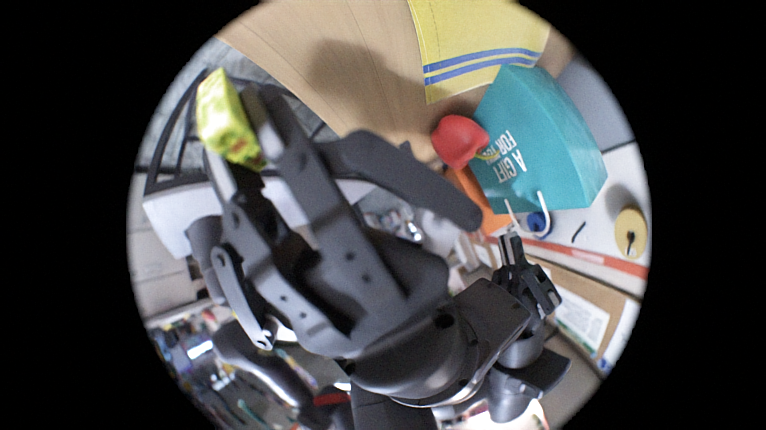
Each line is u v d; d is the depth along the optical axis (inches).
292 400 8.27
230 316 25.27
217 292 8.38
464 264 98.98
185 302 9.79
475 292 4.70
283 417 32.51
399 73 3.40
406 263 2.19
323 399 9.93
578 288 8.49
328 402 9.61
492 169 9.11
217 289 8.47
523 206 7.60
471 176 15.22
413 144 9.07
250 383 52.55
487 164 9.37
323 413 8.03
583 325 6.39
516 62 2.53
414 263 2.23
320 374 82.59
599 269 5.27
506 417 2.69
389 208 265.36
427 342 2.25
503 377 4.19
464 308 4.47
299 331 2.10
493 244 34.73
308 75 2.31
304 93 2.81
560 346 9.84
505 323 3.19
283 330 2.29
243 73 10.12
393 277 2.19
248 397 41.79
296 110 29.11
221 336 6.67
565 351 8.20
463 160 7.25
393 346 2.46
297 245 2.38
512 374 3.89
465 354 2.62
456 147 6.82
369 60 2.59
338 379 73.82
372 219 214.01
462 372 2.75
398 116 5.78
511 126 5.25
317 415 7.51
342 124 4.88
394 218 299.47
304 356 115.66
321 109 3.71
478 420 18.86
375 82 3.52
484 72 3.60
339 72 2.66
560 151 3.25
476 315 4.00
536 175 5.41
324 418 7.44
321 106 3.60
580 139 2.49
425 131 7.98
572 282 9.70
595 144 2.16
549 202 5.22
